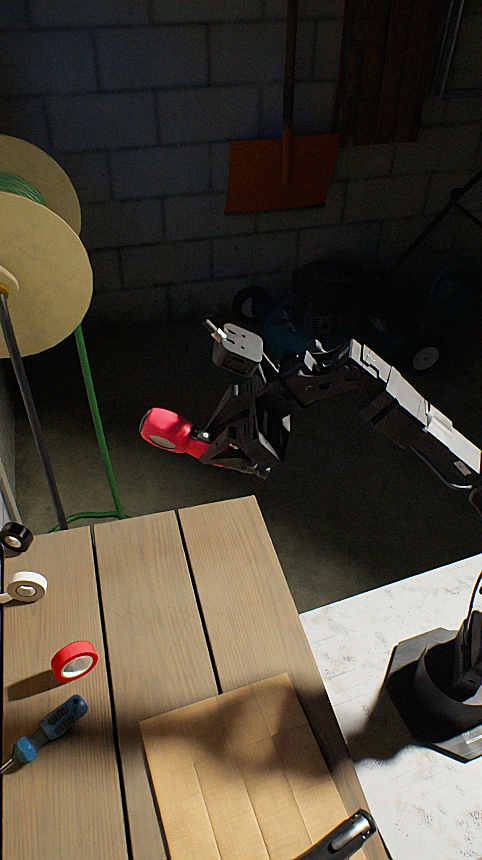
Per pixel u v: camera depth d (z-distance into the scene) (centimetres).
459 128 280.9
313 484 234.0
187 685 89.4
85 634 94.8
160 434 77.7
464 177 297.4
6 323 115.1
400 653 109.7
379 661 109.6
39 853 74.5
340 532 218.2
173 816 77.1
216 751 82.6
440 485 234.7
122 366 283.5
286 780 80.2
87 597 99.3
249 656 92.7
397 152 281.0
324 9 236.8
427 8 230.9
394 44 235.8
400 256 317.4
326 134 257.2
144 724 85.0
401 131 257.1
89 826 76.6
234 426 80.6
